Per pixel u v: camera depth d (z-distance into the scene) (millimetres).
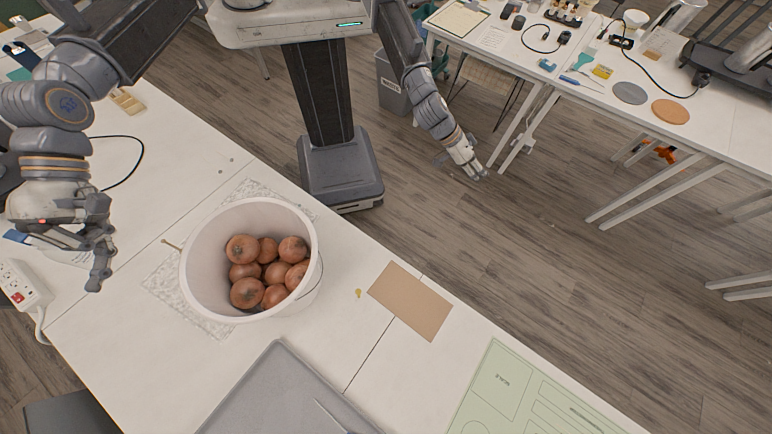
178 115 1057
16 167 862
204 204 887
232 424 631
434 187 1837
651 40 1320
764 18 3019
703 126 1143
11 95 316
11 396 1234
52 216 336
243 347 704
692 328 1486
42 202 330
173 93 2141
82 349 688
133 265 789
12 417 1201
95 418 669
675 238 1732
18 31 1249
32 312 713
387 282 794
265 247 691
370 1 649
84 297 744
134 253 805
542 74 1259
